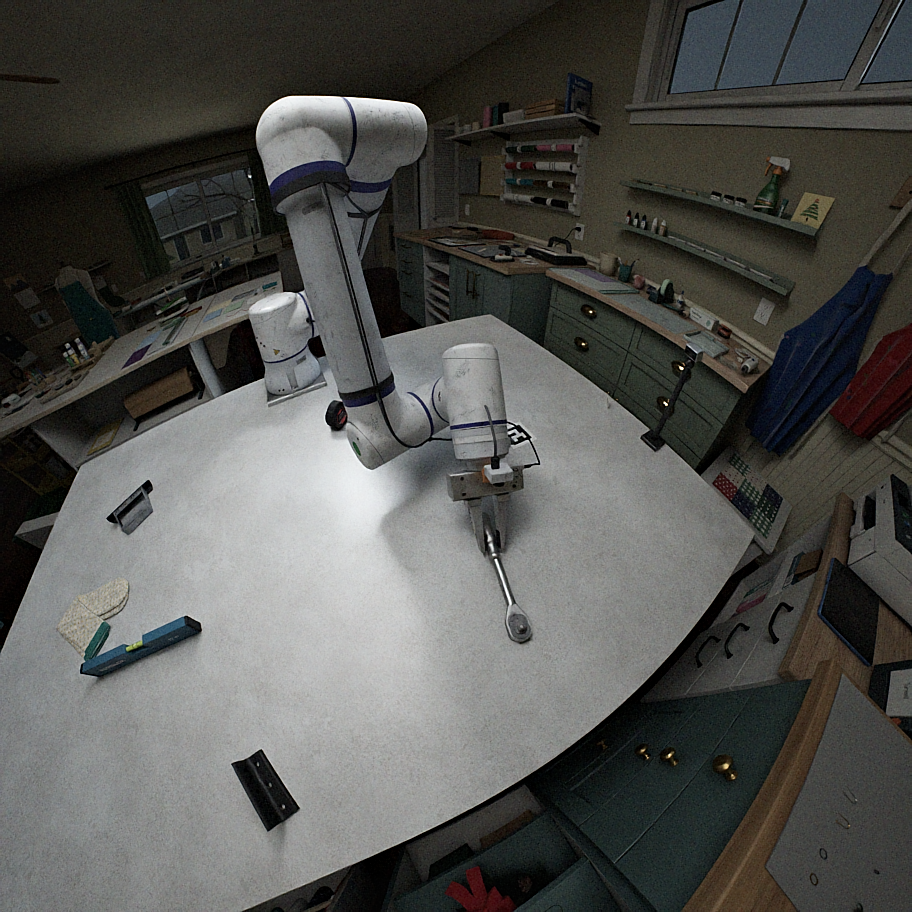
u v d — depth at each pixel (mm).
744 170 660
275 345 807
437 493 683
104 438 1172
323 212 357
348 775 299
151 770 239
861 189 399
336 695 393
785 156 524
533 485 697
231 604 480
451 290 2004
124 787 211
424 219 3470
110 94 860
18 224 1436
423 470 727
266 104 1753
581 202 1458
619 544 587
